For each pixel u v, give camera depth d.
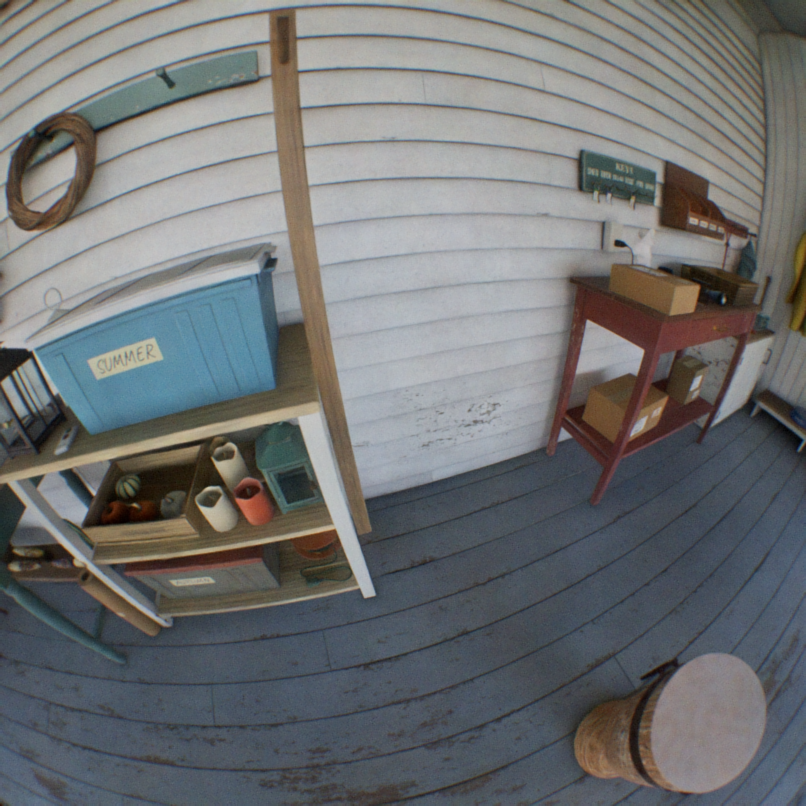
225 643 0.808
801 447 1.141
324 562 0.997
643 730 0.288
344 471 0.725
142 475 0.851
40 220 0.399
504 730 0.581
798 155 0.708
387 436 1.199
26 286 0.516
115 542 0.629
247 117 0.554
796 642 0.430
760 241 1.291
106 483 0.727
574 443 1.542
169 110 0.468
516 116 0.719
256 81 0.495
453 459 1.375
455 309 1.010
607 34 0.546
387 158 0.716
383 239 0.835
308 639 0.849
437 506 1.298
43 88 0.233
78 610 0.760
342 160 0.689
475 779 0.466
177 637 0.789
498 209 0.865
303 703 0.667
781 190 0.965
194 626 0.838
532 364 1.240
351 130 0.647
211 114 0.514
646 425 1.162
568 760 0.463
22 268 0.481
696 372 1.209
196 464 0.788
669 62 0.614
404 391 1.128
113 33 0.249
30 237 0.452
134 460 0.821
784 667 0.389
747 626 0.595
